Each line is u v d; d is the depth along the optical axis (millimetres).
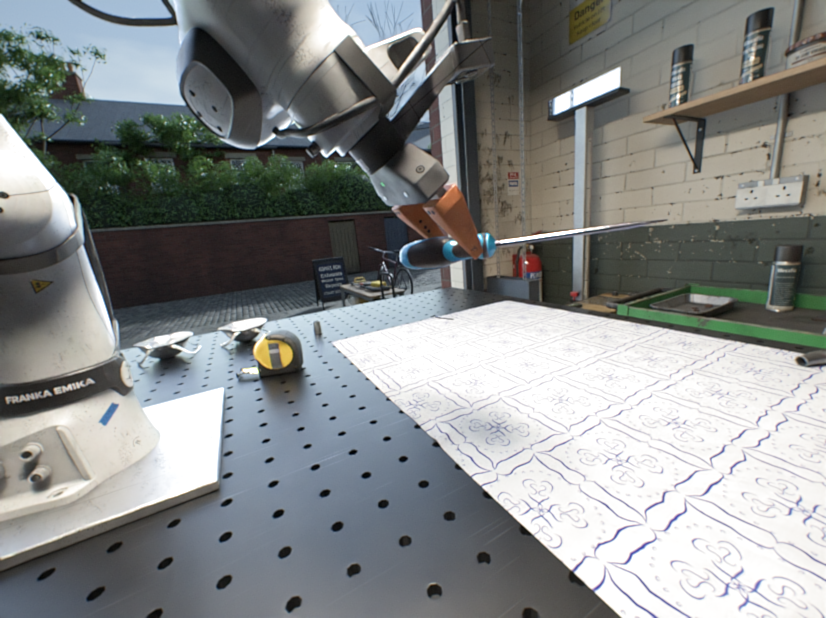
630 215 1453
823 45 824
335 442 463
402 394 581
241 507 363
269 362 713
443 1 1503
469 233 321
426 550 293
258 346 702
